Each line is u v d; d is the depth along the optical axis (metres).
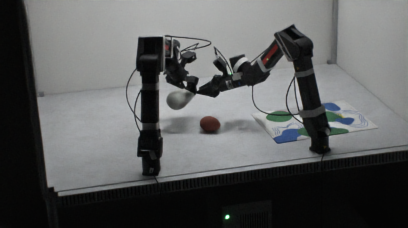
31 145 3.666
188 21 3.492
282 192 3.821
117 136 3.029
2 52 3.487
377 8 3.191
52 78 3.454
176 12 3.466
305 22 3.612
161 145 2.705
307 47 2.760
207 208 3.515
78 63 3.454
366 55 3.348
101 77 3.499
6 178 3.700
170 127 3.088
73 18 3.380
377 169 4.075
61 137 3.042
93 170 2.768
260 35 3.588
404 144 2.866
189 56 3.021
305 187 3.859
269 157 2.807
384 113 3.134
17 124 3.617
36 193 3.756
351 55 3.508
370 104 3.225
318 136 2.788
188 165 2.774
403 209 3.855
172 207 3.727
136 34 3.463
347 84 3.445
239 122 3.107
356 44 3.439
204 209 3.697
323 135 2.811
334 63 3.699
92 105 3.336
